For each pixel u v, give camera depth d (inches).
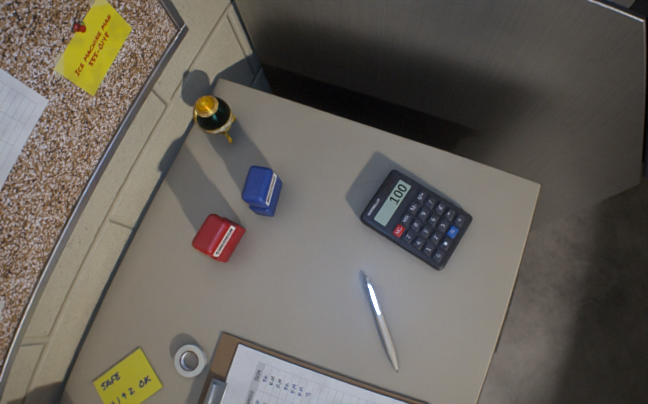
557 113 20.84
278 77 30.21
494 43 17.95
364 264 21.59
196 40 22.78
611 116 19.01
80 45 14.55
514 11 15.65
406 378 19.70
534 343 46.19
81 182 17.44
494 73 20.00
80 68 15.01
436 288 20.94
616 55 15.27
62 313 19.53
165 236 22.90
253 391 19.82
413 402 19.21
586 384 44.13
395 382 19.68
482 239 21.54
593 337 45.72
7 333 15.43
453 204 21.74
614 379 43.93
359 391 19.49
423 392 19.43
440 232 21.28
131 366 20.68
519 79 19.60
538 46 16.91
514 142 25.64
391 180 22.12
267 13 22.73
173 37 20.00
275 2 21.44
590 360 44.93
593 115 19.61
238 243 22.46
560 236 49.83
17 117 13.00
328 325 20.77
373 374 19.88
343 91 28.33
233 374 20.14
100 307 21.90
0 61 11.52
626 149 20.95
